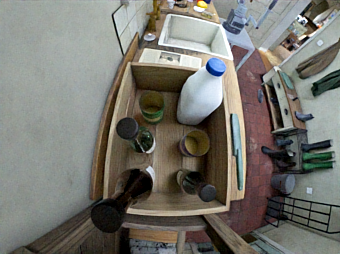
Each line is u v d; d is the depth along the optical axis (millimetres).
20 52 62
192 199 285
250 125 1506
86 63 211
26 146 93
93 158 296
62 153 172
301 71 1083
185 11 705
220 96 244
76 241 121
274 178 1262
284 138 1481
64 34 123
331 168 658
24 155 88
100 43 239
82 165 241
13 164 69
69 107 186
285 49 2681
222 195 252
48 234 89
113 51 321
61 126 169
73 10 115
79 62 187
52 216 118
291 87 1251
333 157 636
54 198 135
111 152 236
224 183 255
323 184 706
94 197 260
